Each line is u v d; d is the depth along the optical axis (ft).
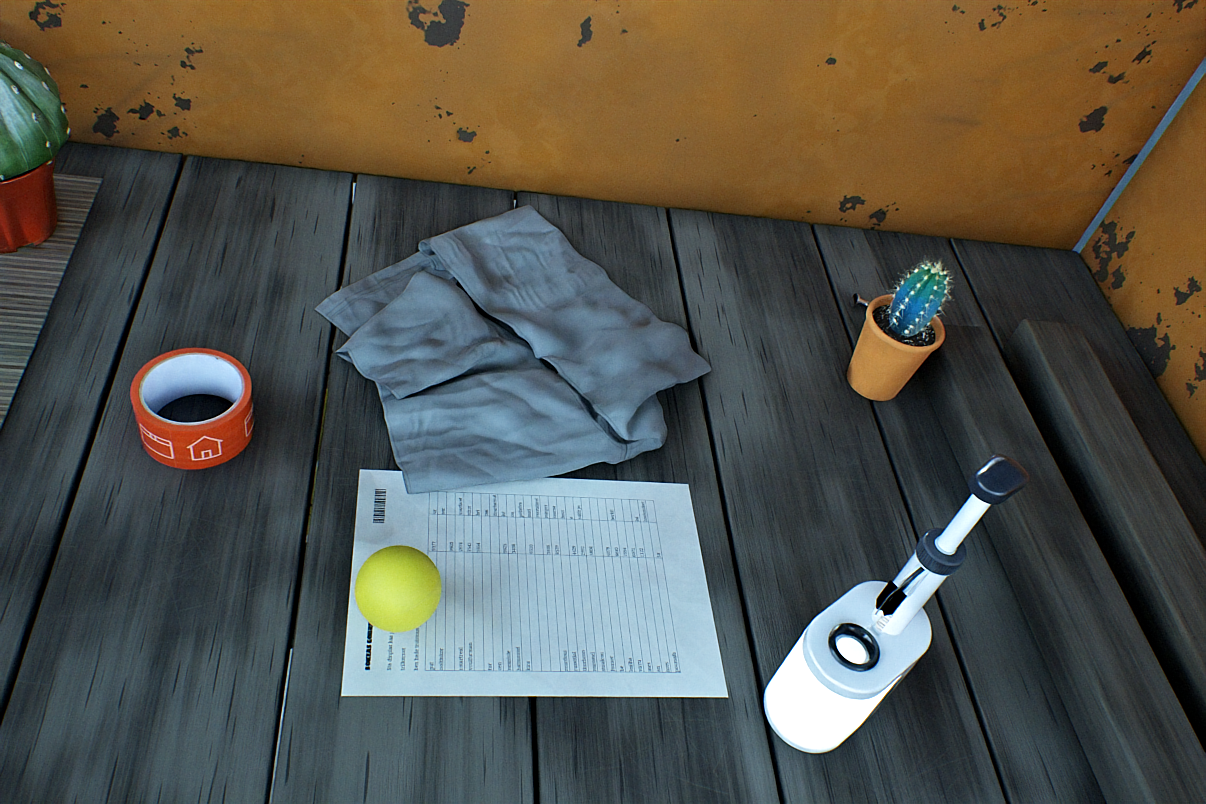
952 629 2.952
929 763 2.650
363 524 2.808
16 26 3.339
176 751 2.320
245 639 2.527
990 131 3.922
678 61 3.605
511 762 2.445
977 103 3.825
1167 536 3.123
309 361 3.169
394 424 3.035
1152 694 2.724
